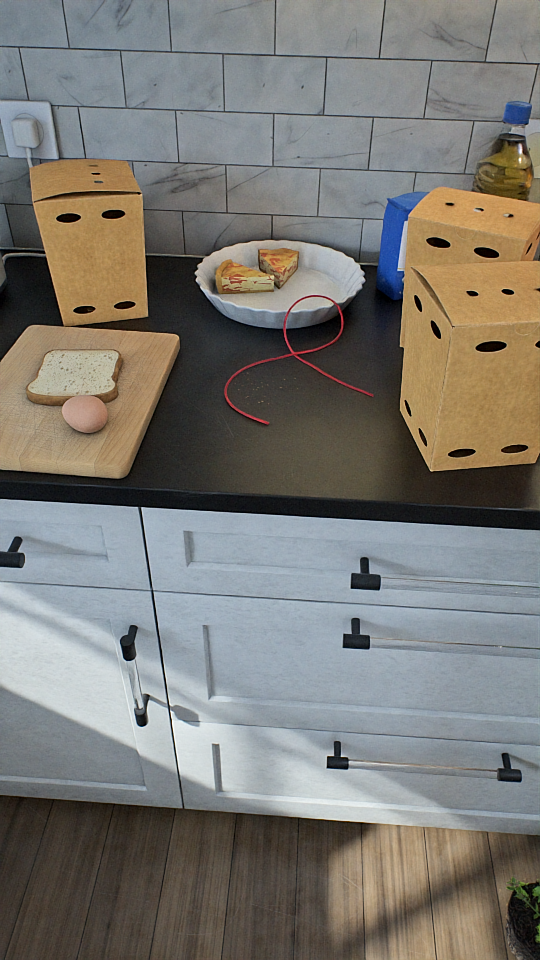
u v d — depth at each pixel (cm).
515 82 102.7
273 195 115.5
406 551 83.2
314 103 106.3
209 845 135.1
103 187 92.1
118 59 104.2
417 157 110.3
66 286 98.5
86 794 128.8
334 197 115.1
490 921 125.9
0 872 130.7
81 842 135.1
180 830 137.1
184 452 80.4
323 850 134.7
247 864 132.5
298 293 111.3
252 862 132.8
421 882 130.7
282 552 84.7
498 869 132.7
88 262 97.0
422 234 88.3
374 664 98.2
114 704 109.5
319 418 86.1
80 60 104.6
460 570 84.7
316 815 128.2
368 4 97.8
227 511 76.8
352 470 78.4
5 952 120.9
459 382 70.2
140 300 103.3
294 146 110.4
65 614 94.3
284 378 93.0
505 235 83.6
